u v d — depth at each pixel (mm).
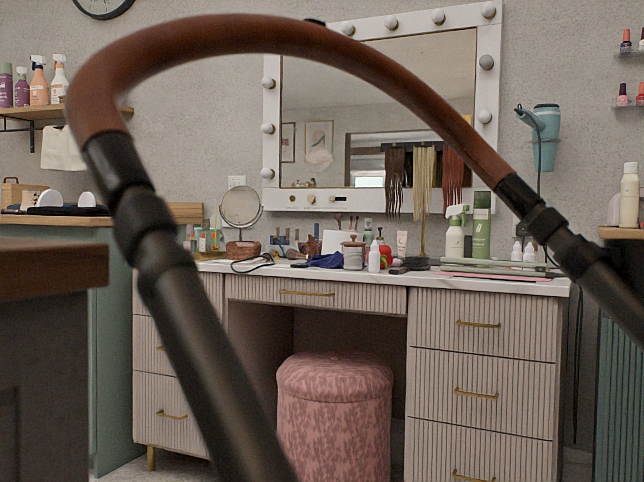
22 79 2764
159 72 471
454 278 1521
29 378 465
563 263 646
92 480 1985
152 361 1960
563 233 652
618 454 1385
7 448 454
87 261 499
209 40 496
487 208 1737
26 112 2653
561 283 1449
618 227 1538
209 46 499
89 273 501
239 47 525
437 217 2056
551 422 1430
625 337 1368
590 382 1869
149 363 1966
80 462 515
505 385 1469
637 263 625
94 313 1954
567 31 1852
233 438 261
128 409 2113
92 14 2657
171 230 338
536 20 1890
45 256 461
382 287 1598
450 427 1535
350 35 2114
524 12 1904
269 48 551
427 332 1549
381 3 2109
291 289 1721
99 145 367
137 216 330
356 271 1660
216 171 2449
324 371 1739
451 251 1758
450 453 1538
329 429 1708
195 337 288
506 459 1477
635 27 1773
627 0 1779
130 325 2105
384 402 1781
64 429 498
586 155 1845
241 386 275
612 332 1380
